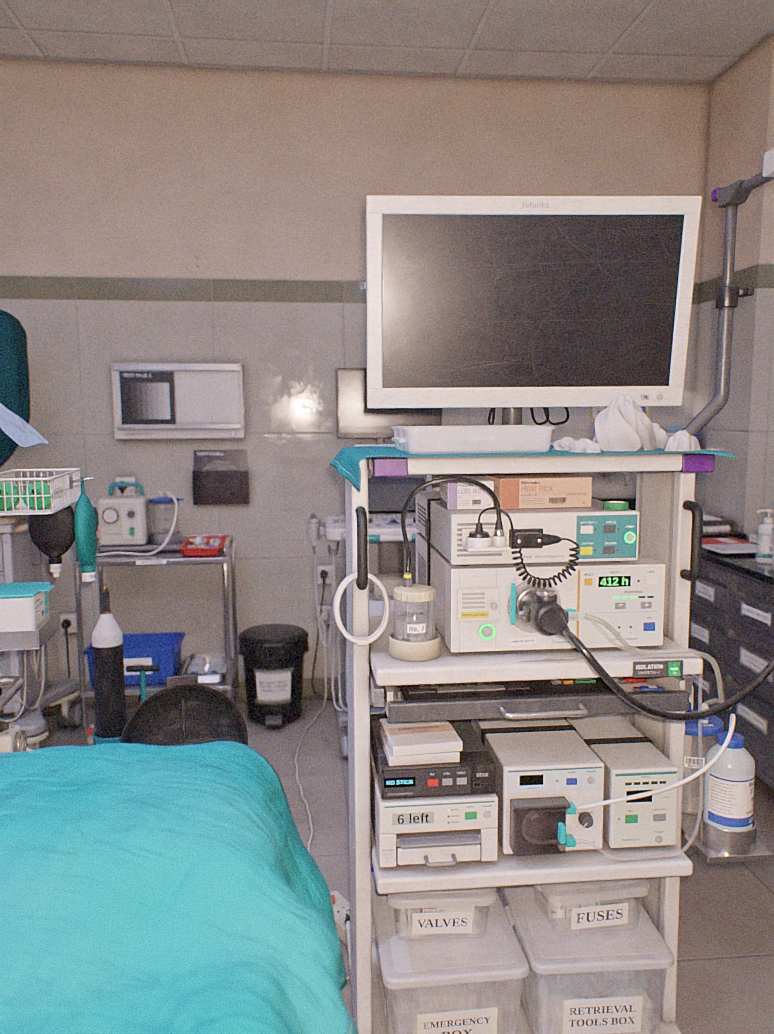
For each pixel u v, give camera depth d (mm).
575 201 1580
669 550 1598
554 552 1479
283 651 3679
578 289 1625
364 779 1559
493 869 1503
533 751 1590
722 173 3830
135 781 1065
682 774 1626
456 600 1471
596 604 1498
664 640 1583
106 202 3730
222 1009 783
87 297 3767
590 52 3581
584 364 1661
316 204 3822
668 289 1634
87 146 3693
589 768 1532
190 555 3482
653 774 1546
